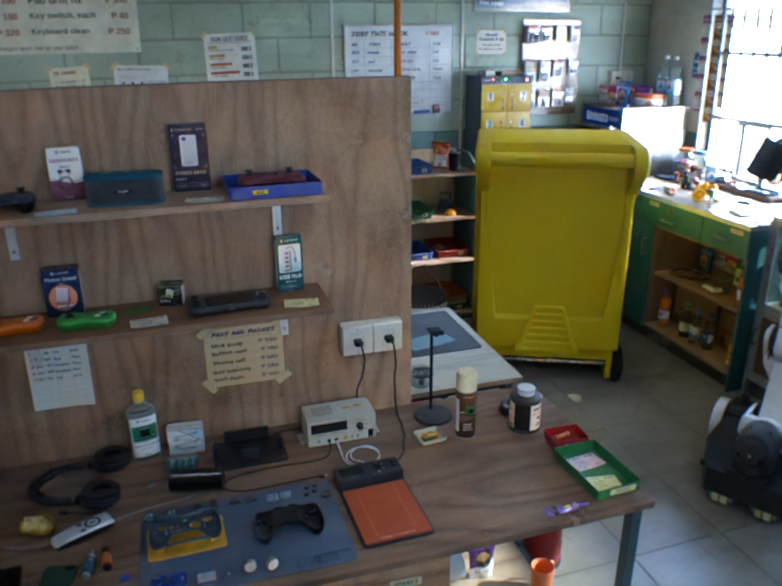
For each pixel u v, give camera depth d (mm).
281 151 1746
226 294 1735
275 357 1920
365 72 4320
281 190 1590
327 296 1912
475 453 1850
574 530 2670
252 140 1716
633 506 1631
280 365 1933
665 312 4218
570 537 2632
